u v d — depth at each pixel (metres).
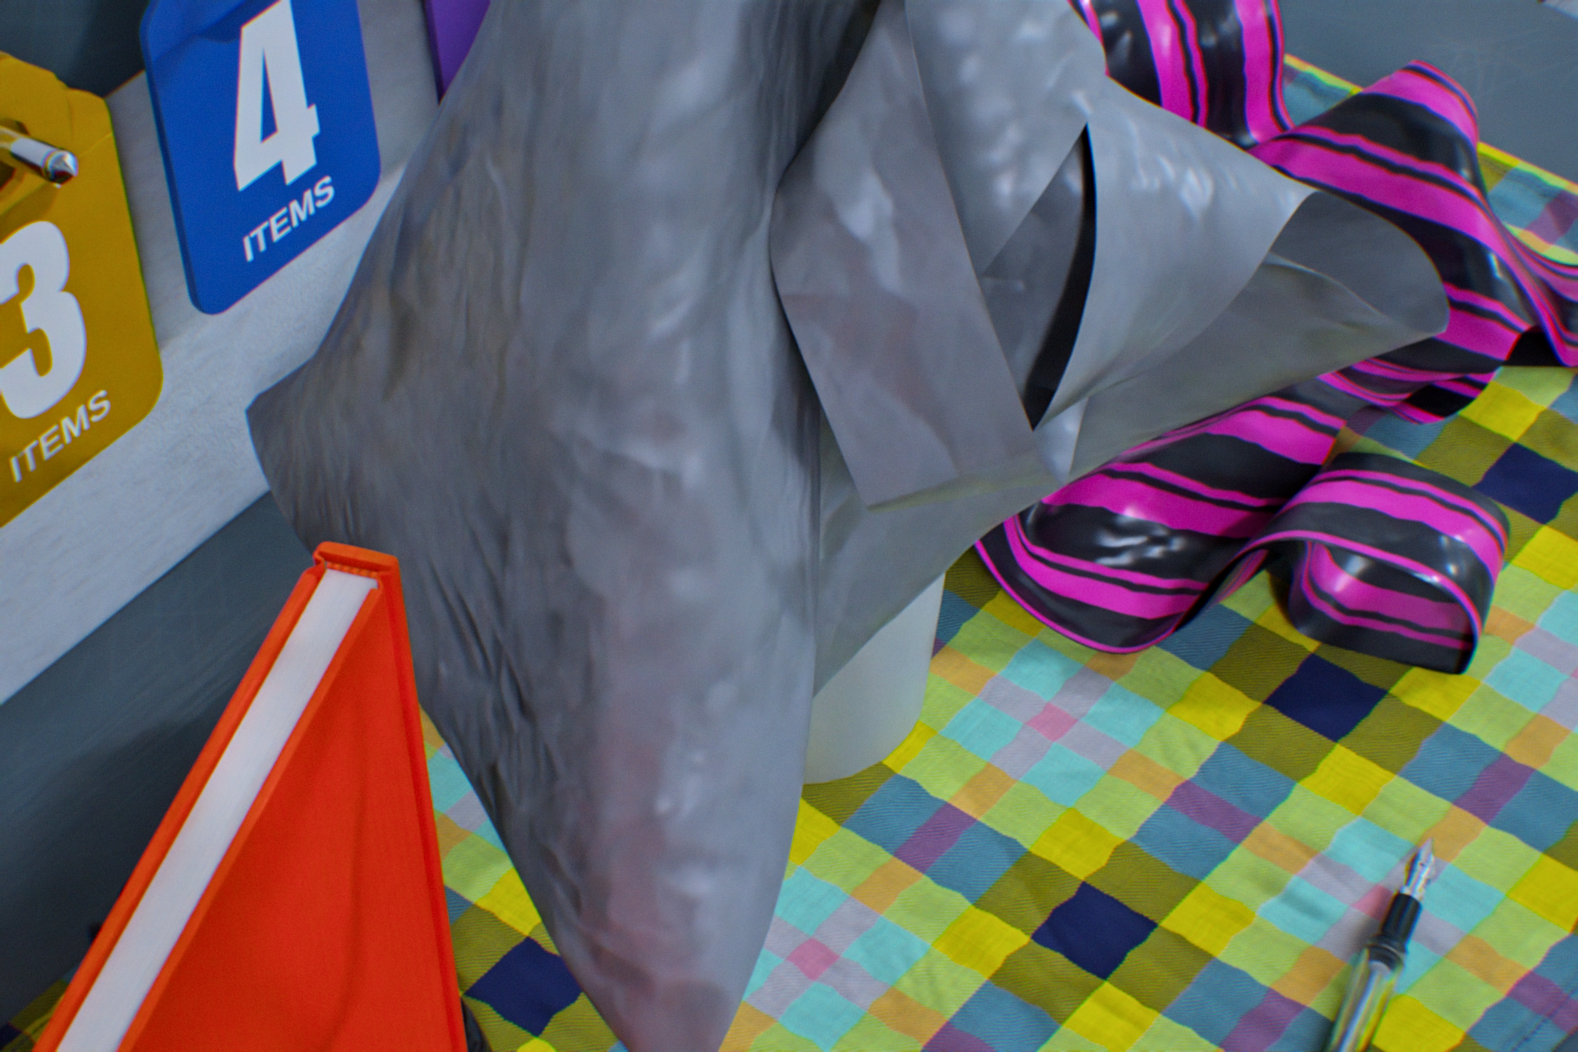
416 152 1.145
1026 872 1.304
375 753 0.978
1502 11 1.607
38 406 1.230
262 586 1.405
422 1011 1.052
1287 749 1.337
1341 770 1.330
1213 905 1.292
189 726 1.360
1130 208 1.065
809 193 1.029
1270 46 1.535
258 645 1.386
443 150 1.111
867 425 1.049
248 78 1.270
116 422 1.262
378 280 1.163
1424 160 1.452
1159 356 1.100
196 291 1.293
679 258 1.029
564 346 1.050
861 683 1.296
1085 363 1.069
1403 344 1.141
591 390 1.046
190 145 1.262
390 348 1.156
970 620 1.383
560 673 1.083
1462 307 1.431
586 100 1.025
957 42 1.026
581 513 1.062
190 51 1.244
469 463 1.115
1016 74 1.030
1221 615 1.381
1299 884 1.297
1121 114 1.074
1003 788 1.329
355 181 1.334
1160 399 1.179
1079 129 1.035
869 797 1.328
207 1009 0.906
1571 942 1.276
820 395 1.045
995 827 1.317
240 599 1.401
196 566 1.413
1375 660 1.364
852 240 1.024
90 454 1.259
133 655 1.384
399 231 1.146
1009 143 1.032
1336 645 1.367
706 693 1.066
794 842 1.316
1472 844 1.305
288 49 1.280
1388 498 1.345
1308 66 1.586
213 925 0.899
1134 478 1.386
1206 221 1.080
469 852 1.317
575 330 1.046
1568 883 1.293
